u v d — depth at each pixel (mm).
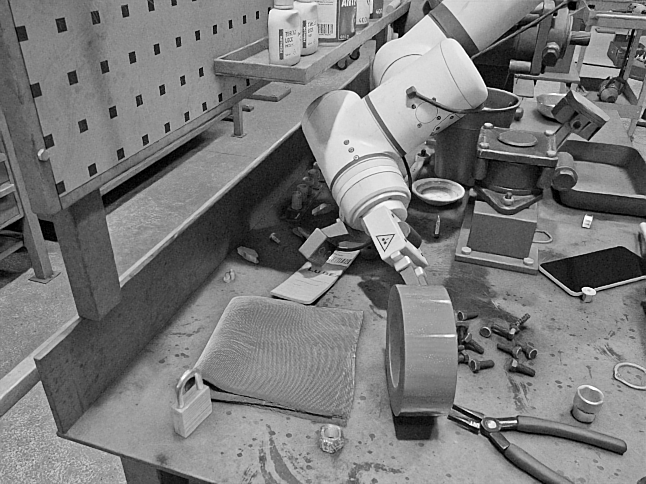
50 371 502
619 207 960
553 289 768
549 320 708
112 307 547
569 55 1792
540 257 840
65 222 477
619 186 1067
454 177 1056
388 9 1036
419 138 740
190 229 704
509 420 551
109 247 526
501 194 822
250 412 566
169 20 520
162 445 529
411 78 714
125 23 462
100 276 520
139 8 476
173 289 689
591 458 526
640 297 755
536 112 1480
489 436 538
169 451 523
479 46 820
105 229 515
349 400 579
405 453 527
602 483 503
